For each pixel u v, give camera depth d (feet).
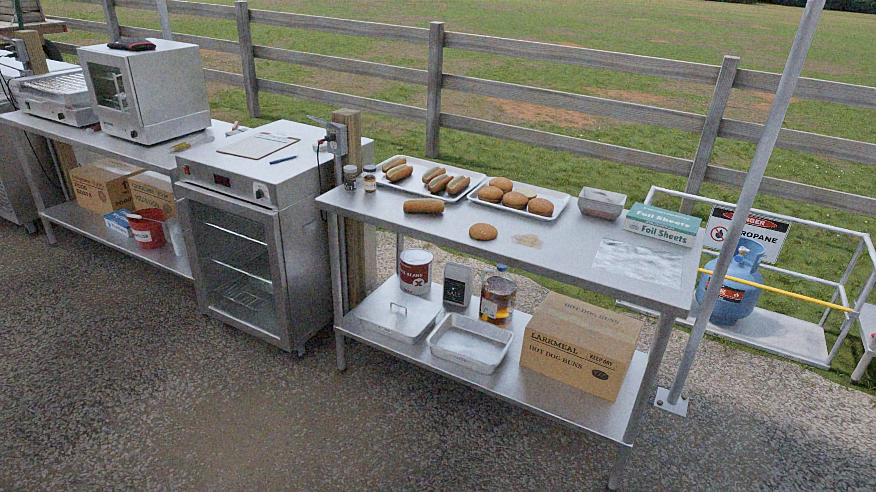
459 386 7.935
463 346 7.345
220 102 21.201
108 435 6.814
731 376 8.391
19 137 9.728
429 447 6.929
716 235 9.804
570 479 6.595
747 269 9.007
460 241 5.779
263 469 6.507
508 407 7.611
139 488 6.177
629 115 13.531
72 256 10.572
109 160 10.949
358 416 7.331
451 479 6.520
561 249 5.724
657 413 7.632
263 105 20.990
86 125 9.106
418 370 8.195
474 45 14.694
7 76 10.018
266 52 18.351
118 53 7.668
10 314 8.862
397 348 7.252
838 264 11.835
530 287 10.393
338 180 7.265
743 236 9.579
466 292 8.001
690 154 18.190
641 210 6.247
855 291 10.848
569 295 10.229
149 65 7.877
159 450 6.661
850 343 9.191
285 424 7.142
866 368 8.162
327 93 17.852
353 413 7.374
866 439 7.340
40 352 8.096
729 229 6.373
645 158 13.802
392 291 8.054
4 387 7.423
